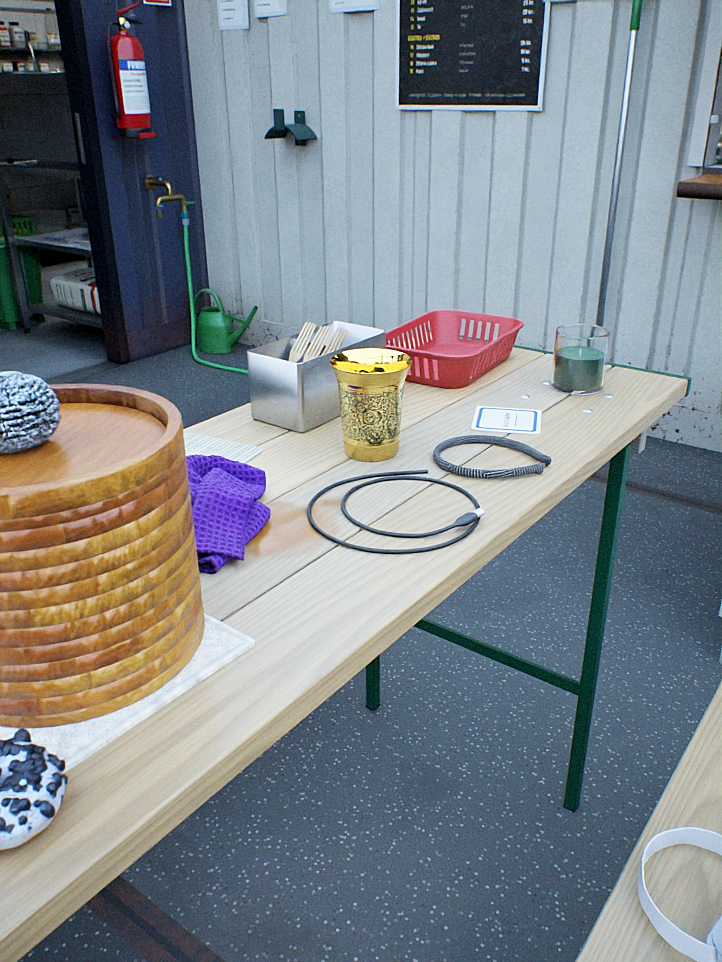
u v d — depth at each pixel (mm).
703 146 2640
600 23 2701
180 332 4184
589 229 2967
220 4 3591
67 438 644
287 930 1302
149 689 638
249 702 638
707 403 2930
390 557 832
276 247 3922
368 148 3422
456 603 2116
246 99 3695
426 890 1364
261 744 621
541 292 3183
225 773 594
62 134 3724
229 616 743
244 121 3745
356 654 700
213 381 3722
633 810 1510
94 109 3492
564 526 2477
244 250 4031
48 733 604
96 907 1341
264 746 625
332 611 747
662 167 2742
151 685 638
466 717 1735
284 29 3443
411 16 3082
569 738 1677
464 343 1491
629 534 2430
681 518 2516
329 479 997
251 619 737
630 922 796
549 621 2042
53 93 3661
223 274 4173
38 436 613
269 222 3893
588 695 1390
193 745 597
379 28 3181
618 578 2215
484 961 1253
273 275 3998
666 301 2908
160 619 627
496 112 3020
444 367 1264
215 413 3359
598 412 1191
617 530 1260
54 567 555
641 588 2171
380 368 1064
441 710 1755
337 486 980
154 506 594
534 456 1038
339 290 3760
